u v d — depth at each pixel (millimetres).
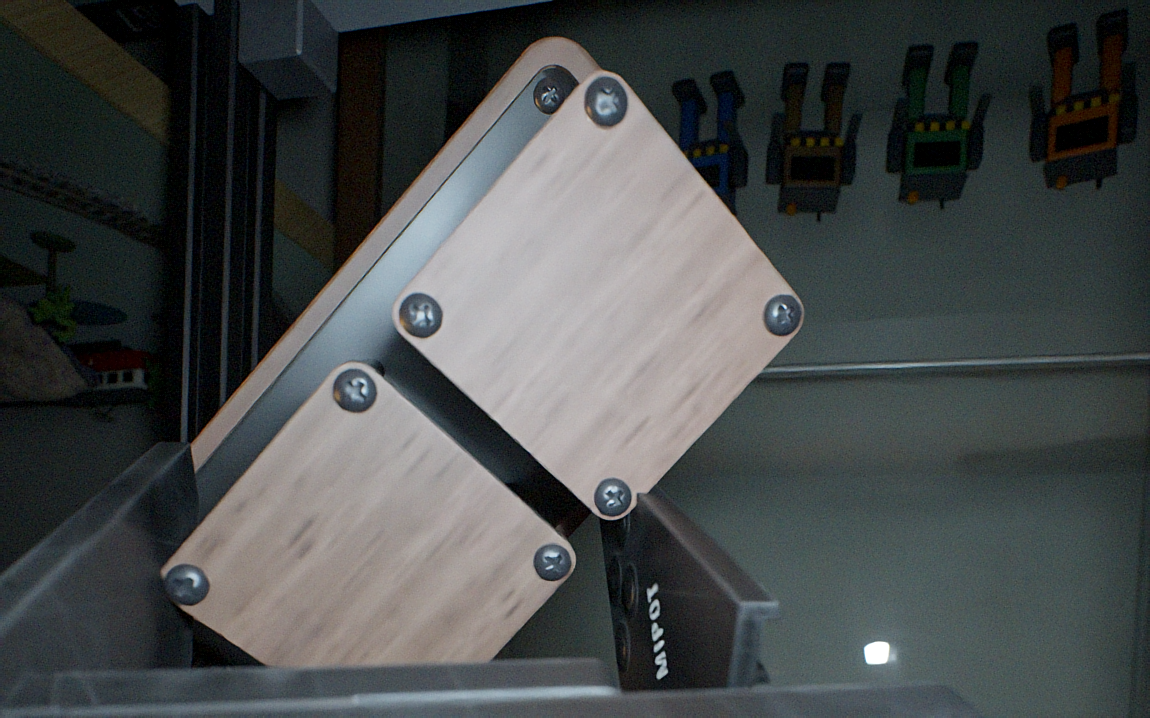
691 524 117
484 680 83
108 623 98
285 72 372
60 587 85
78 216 581
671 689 117
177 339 375
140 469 121
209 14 378
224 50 366
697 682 106
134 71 466
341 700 77
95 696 75
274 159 393
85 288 701
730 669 94
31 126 481
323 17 373
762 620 93
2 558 1077
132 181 534
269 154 389
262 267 389
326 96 961
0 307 696
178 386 375
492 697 81
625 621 141
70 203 556
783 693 77
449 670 84
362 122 574
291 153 973
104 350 814
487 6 366
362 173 575
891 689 80
